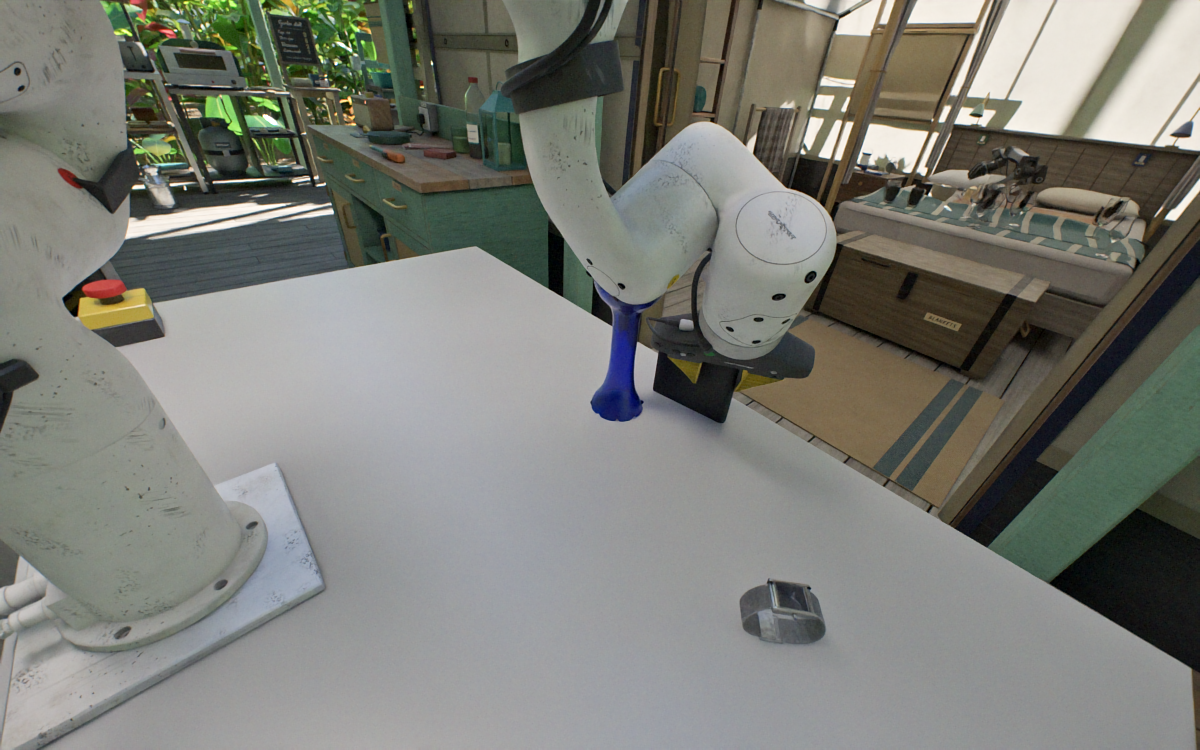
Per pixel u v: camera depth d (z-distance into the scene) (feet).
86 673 0.968
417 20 7.307
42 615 0.971
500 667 1.070
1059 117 11.445
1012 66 11.776
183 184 13.562
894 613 1.256
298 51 13.944
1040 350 8.442
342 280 2.812
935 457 5.627
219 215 11.406
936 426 6.173
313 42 14.077
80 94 0.803
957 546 1.464
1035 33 11.295
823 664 1.130
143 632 1.013
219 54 11.835
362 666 1.050
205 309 2.383
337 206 7.020
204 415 1.711
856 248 8.040
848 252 8.132
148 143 14.997
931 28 12.717
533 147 0.815
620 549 1.361
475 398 1.922
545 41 0.719
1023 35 11.449
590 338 2.432
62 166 0.845
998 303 6.758
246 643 1.072
